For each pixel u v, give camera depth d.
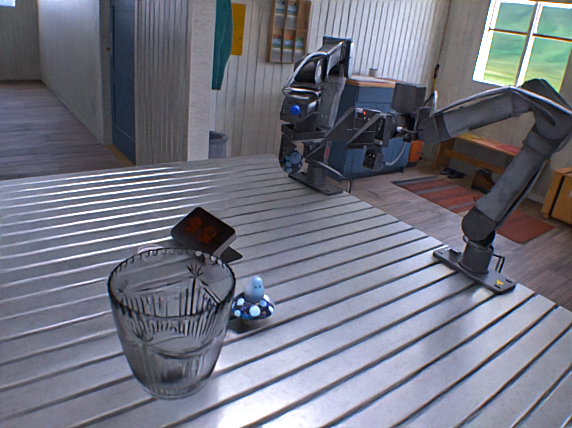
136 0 2.758
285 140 1.125
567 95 3.626
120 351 0.588
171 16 2.353
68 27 4.759
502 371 0.634
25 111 4.999
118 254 0.824
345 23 3.669
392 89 3.708
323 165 1.279
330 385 0.582
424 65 4.545
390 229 1.087
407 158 4.250
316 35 3.546
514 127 4.096
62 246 0.825
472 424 0.533
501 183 0.822
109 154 3.803
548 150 0.745
